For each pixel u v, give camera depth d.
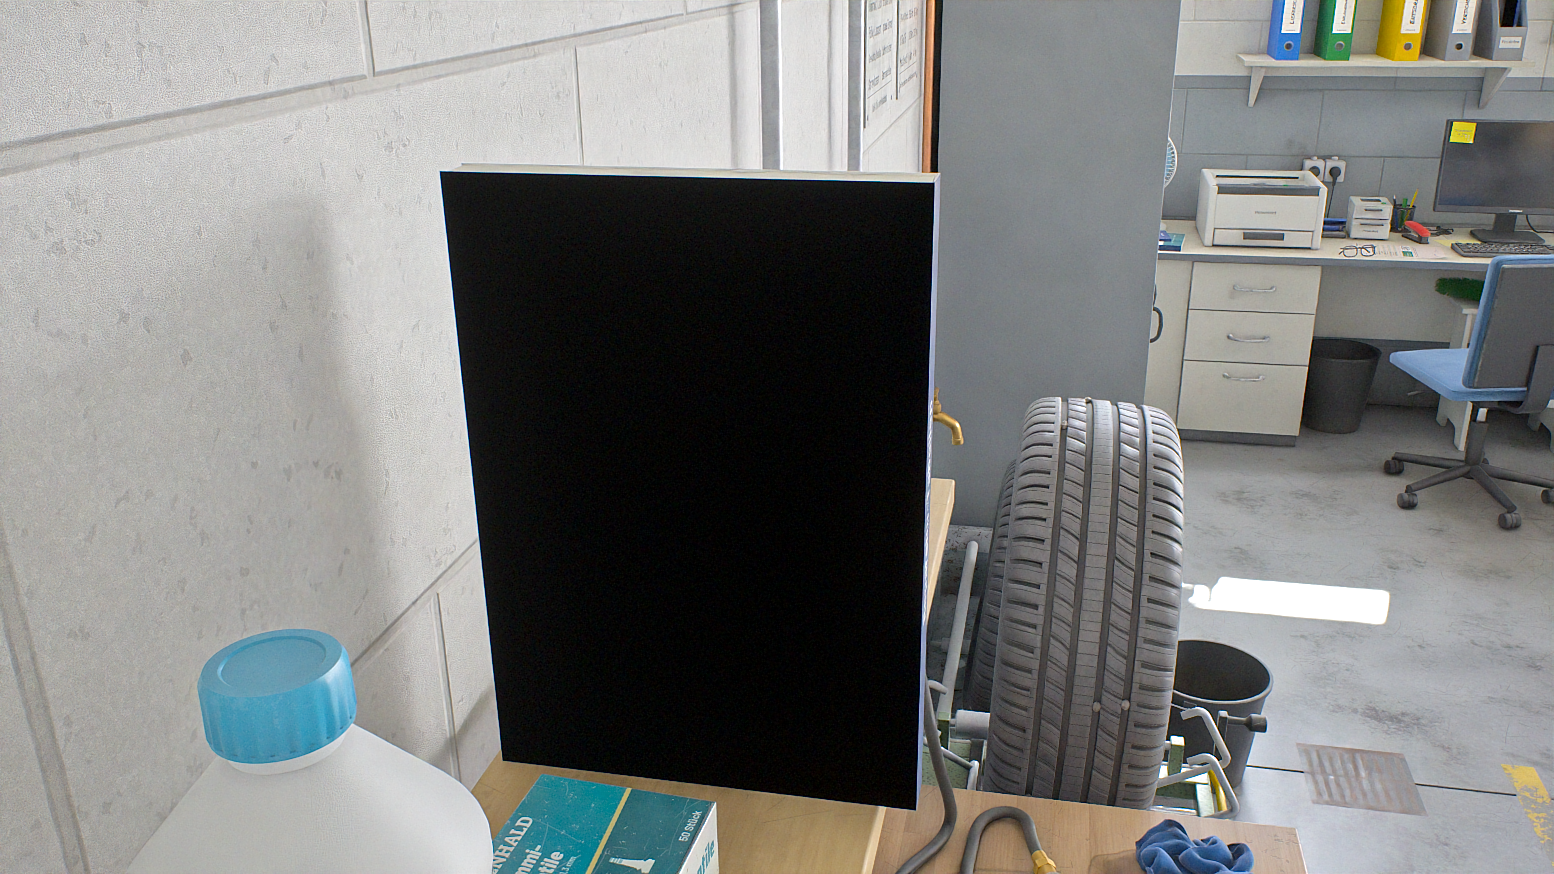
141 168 0.432
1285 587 3.842
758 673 0.607
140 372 0.438
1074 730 1.562
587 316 0.561
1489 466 4.386
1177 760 2.061
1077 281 2.979
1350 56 4.787
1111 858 1.441
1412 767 3.006
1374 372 4.940
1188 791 2.068
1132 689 1.539
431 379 0.644
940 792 1.557
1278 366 4.755
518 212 0.550
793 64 1.439
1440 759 3.034
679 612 0.604
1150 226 2.901
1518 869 2.675
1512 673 3.380
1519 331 3.950
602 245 0.548
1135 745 1.560
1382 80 4.887
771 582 0.588
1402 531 4.190
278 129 0.506
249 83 0.486
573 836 0.517
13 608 0.390
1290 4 4.602
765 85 1.197
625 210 0.540
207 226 0.468
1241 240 4.715
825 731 0.611
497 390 0.583
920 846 1.465
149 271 0.439
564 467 0.590
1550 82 4.772
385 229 0.591
